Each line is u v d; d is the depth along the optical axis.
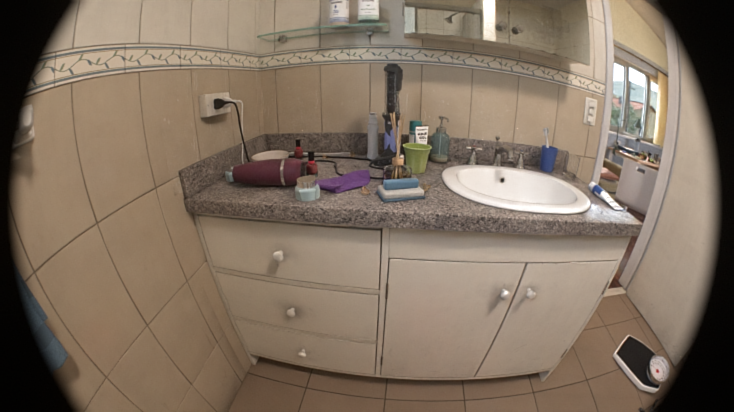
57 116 0.232
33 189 0.194
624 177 1.546
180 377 0.575
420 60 0.925
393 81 0.801
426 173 0.851
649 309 0.934
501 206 0.603
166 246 0.596
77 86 0.264
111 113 0.378
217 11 0.648
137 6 0.343
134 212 0.482
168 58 0.512
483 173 0.899
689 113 0.598
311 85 1.020
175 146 0.611
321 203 0.633
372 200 0.649
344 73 0.986
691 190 0.666
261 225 0.682
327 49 0.950
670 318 0.711
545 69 0.846
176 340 0.595
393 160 0.714
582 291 0.640
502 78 0.901
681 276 0.699
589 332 1.044
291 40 0.947
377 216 0.600
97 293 0.352
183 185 0.648
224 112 0.780
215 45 0.693
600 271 0.603
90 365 0.275
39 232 0.210
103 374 0.305
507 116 0.960
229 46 0.768
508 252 0.618
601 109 0.851
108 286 0.388
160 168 0.563
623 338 0.913
